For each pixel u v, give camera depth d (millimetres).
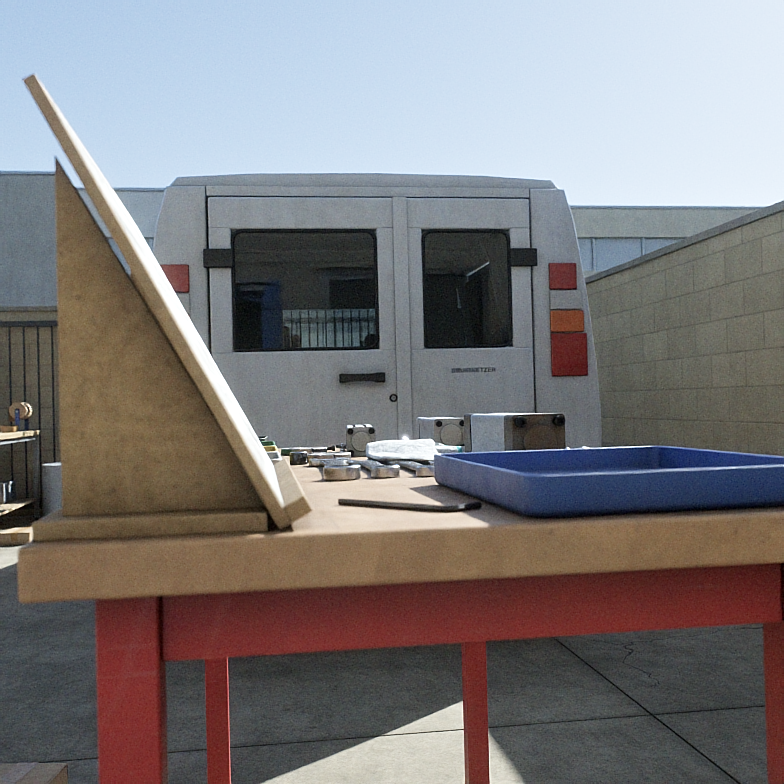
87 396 621
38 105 591
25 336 8699
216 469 632
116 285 625
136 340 626
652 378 6480
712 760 2458
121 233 597
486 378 3654
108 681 601
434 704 2971
